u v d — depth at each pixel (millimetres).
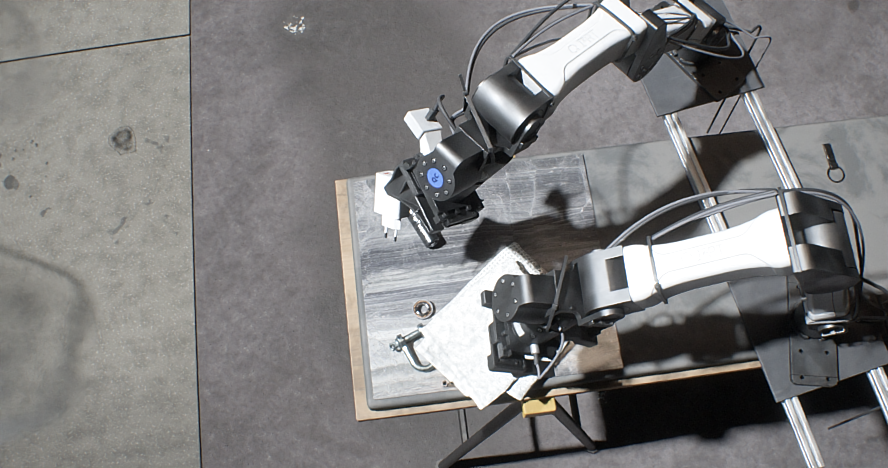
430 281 1409
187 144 2339
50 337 2166
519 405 1448
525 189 1459
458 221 1152
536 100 1025
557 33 2432
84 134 2357
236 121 2359
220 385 2118
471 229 1437
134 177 2310
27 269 2229
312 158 2317
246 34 2452
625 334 1376
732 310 1386
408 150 2319
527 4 2466
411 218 1422
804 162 1470
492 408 2087
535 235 1431
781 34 2420
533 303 1044
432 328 1344
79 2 2505
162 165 2320
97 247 2245
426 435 2069
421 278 1411
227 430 2081
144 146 2340
